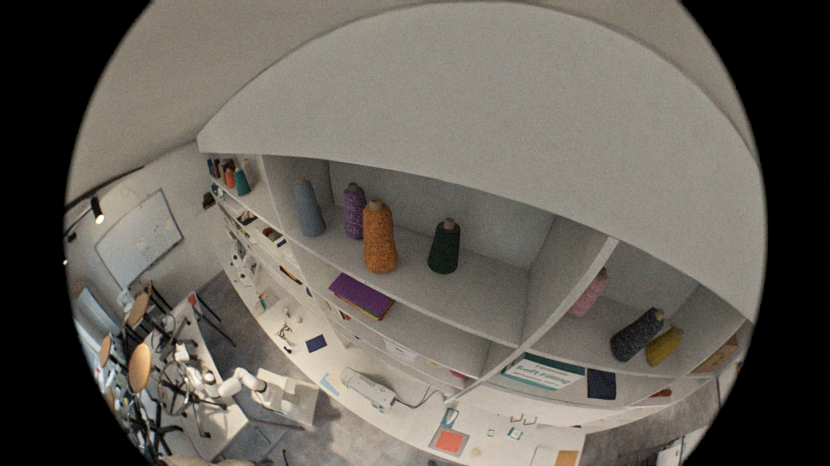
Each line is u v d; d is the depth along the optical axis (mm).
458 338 743
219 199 1780
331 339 1496
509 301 503
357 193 615
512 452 712
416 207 694
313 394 1534
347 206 633
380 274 576
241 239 1877
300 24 156
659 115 77
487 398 648
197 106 331
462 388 748
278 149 442
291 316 1616
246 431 883
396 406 1088
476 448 792
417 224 733
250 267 1801
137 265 905
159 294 1313
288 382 1573
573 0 55
